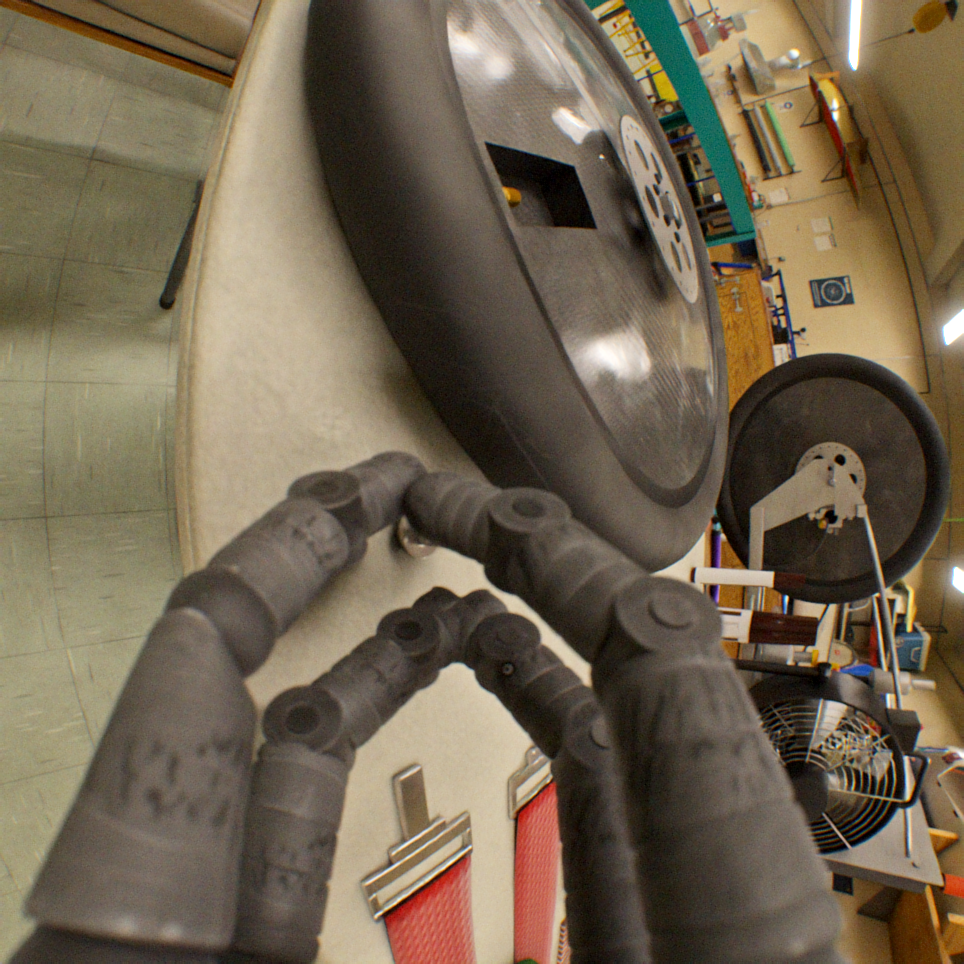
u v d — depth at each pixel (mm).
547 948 198
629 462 178
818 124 3575
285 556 65
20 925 280
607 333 171
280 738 66
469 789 146
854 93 3105
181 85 555
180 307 641
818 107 3308
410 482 95
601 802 59
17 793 348
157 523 616
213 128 631
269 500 98
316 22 75
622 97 263
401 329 109
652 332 217
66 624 473
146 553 597
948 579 3082
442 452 143
